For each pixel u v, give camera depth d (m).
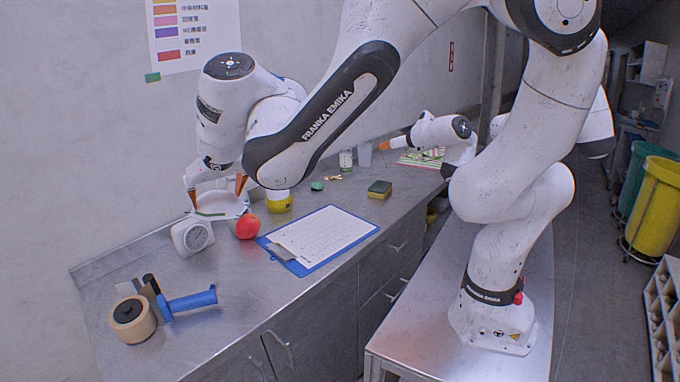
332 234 0.857
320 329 0.791
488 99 3.630
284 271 0.718
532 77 0.328
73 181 0.559
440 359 0.532
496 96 3.675
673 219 1.361
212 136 0.416
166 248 0.793
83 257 0.613
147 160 0.717
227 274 0.703
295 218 0.949
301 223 0.914
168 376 0.429
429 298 0.692
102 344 0.462
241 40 0.831
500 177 0.403
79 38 0.473
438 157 1.408
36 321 0.506
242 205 0.658
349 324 0.921
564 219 2.404
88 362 0.642
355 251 0.789
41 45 0.406
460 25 2.078
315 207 1.012
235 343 0.522
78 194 0.577
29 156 0.453
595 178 3.269
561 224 2.332
